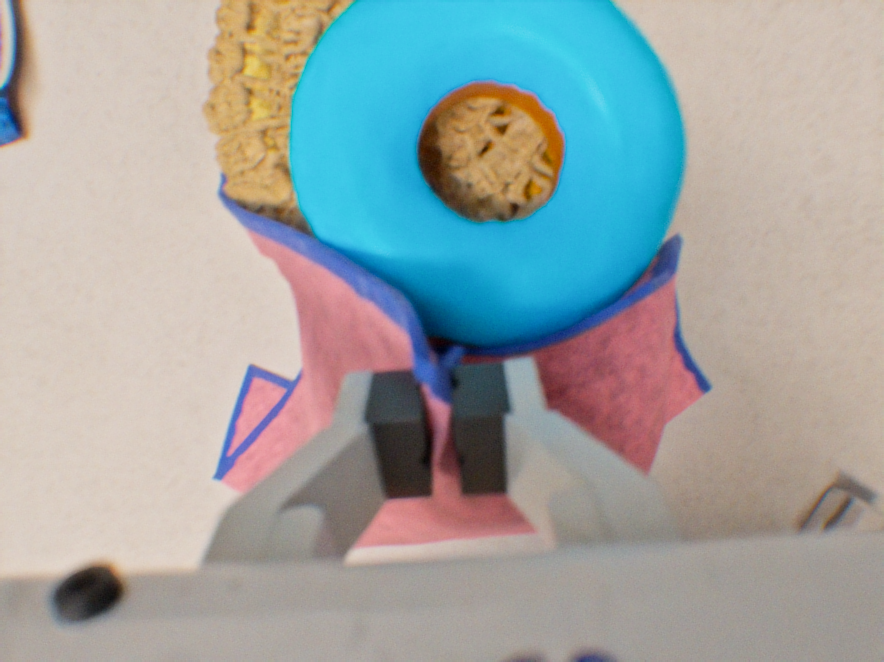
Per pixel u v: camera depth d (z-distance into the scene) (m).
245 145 0.150
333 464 0.076
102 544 0.331
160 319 0.308
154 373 0.313
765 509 0.303
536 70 0.123
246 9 0.145
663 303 0.175
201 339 0.308
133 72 0.289
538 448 0.075
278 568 0.052
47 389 0.319
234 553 0.062
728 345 0.291
